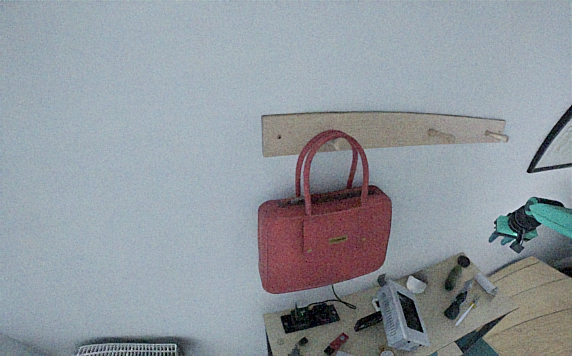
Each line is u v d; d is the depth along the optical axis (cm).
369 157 57.5
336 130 46.4
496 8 45.4
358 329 64.9
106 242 51.8
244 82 43.8
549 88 62.6
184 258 59.0
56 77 33.2
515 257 132.8
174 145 46.1
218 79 42.5
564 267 174.6
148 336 72.7
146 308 65.2
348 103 50.1
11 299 52.6
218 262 61.9
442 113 56.7
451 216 78.2
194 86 42.0
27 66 31.4
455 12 43.9
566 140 78.7
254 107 46.4
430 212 73.2
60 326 62.1
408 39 45.6
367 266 54.9
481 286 72.4
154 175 47.7
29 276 50.5
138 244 54.2
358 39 44.0
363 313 71.6
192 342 78.5
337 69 46.3
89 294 58.2
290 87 46.1
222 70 41.9
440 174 66.5
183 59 39.2
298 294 75.5
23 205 41.7
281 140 48.8
